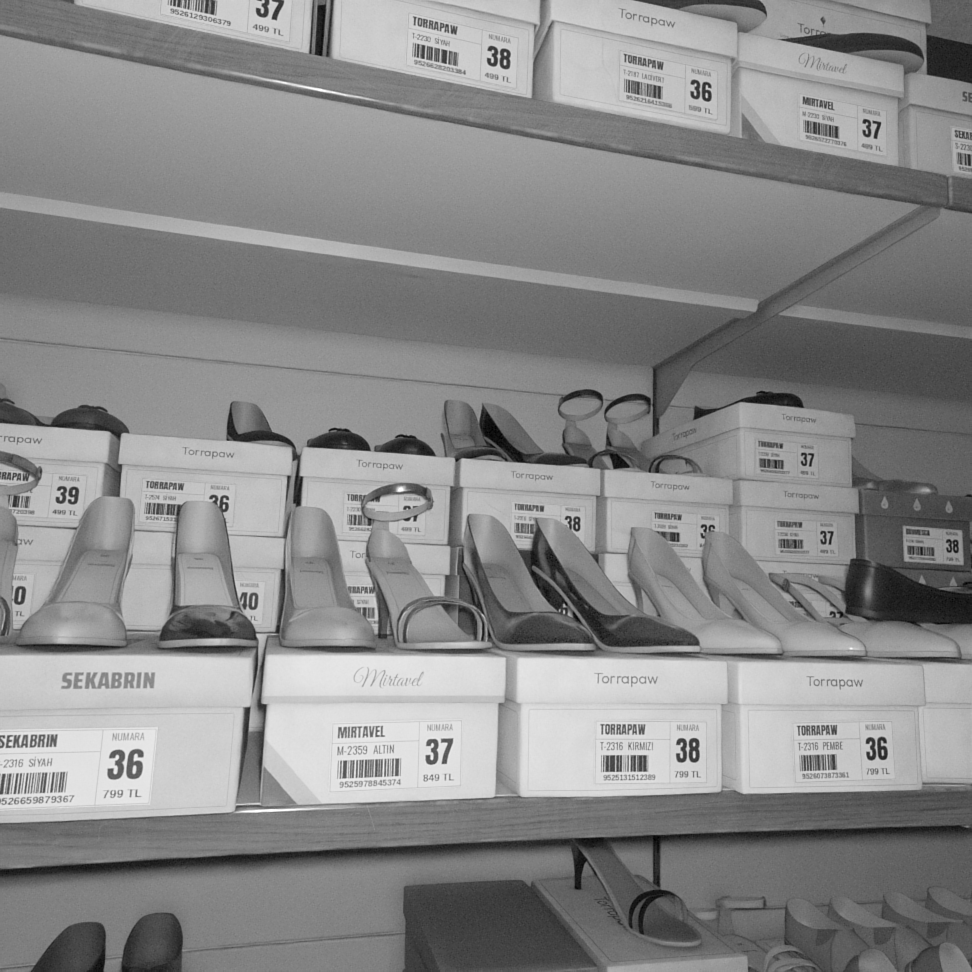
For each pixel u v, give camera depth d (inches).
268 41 26.37
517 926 42.23
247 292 44.90
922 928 49.97
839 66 31.88
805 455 44.57
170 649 25.03
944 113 33.35
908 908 53.61
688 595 35.31
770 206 33.64
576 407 54.68
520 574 33.86
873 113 32.19
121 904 44.13
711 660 26.93
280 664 23.57
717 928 52.51
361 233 37.18
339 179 32.49
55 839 21.75
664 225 35.52
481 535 36.43
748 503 42.98
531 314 46.84
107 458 35.30
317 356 50.61
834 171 31.18
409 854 48.22
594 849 46.74
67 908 43.48
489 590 31.62
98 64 26.10
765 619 33.19
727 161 30.00
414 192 33.31
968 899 57.47
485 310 46.43
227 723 22.57
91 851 21.92
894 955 47.04
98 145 30.75
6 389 45.90
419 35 27.74
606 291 41.73
